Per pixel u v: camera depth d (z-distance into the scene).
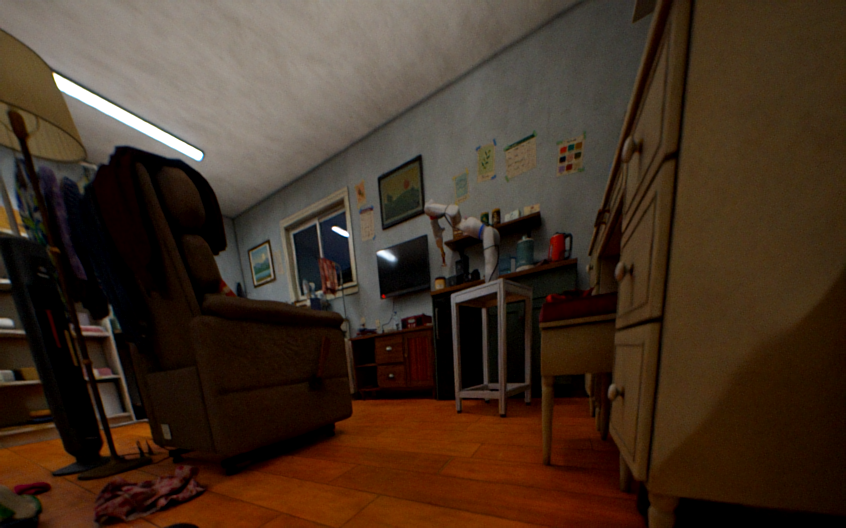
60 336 1.420
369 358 3.466
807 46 0.318
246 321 1.157
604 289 1.184
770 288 0.367
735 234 0.373
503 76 2.353
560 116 2.226
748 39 0.337
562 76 2.173
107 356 3.140
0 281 2.388
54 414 1.434
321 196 3.486
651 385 0.456
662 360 0.435
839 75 0.312
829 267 0.341
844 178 0.324
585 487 0.810
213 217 1.189
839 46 0.309
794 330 0.364
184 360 1.240
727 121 0.357
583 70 2.108
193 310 1.097
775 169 0.346
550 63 2.191
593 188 2.216
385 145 2.962
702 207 0.382
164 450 1.775
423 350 2.763
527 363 2.023
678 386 0.431
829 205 0.332
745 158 0.356
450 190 2.737
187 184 1.050
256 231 4.177
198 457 1.534
